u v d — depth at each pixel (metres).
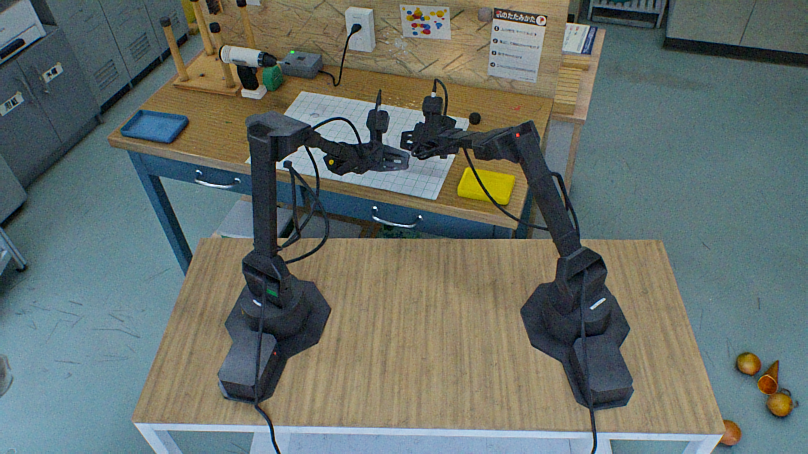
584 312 1.174
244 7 1.880
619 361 1.129
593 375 1.111
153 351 2.268
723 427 1.091
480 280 1.343
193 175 1.812
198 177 1.774
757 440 1.959
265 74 1.875
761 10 3.293
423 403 1.142
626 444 1.964
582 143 3.041
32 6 2.741
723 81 3.380
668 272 1.342
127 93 3.488
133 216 2.777
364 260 1.394
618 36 3.757
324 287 1.343
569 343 1.207
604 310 1.176
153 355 2.255
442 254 1.400
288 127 1.032
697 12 3.402
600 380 1.103
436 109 1.492
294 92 1.900
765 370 2.132
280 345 1.231
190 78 1.945
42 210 2.825
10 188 2.717
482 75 1.857
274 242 1.140
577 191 2.799
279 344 1.233
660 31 3.783
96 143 3.168
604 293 1.204
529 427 1.104
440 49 1.840
